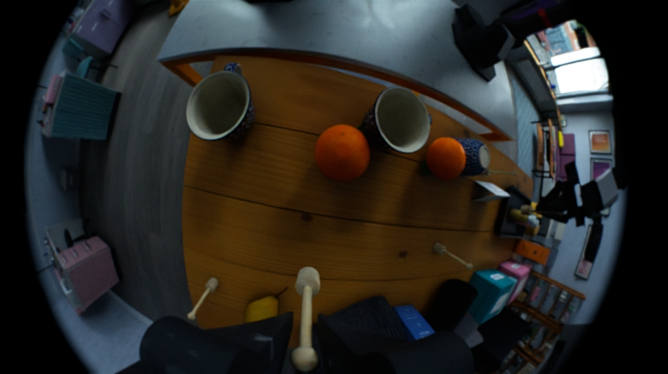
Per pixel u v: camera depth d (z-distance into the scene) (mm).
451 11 279
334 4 240
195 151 244
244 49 235
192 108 168
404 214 306
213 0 197
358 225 294
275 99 257
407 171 299
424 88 300
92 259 452
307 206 279
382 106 251
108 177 767
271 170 266
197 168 247
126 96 740
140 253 883
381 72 285
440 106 1139
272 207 271
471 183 330
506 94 331
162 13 666
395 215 303
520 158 1421
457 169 229
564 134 1071
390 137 279
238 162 258
